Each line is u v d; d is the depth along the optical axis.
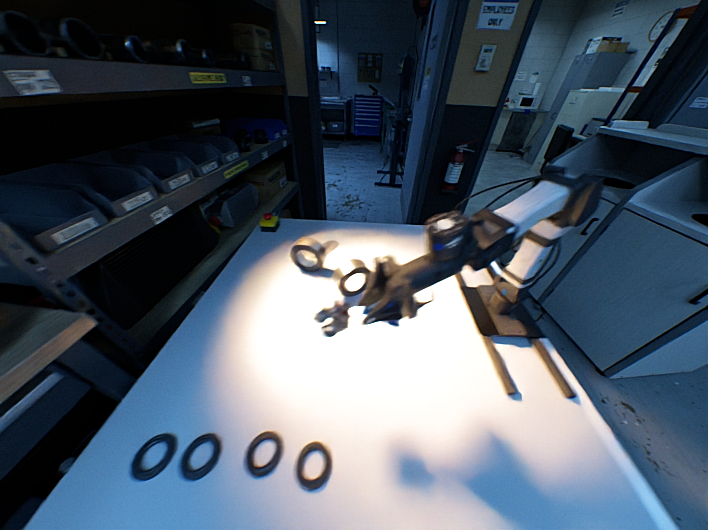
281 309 0.731
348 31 5.111
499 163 4.841
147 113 1.181
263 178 1.650
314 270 0.865
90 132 0.964
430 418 0.509
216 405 0.514
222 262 1.162
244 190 1.496
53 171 0.775
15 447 0.440
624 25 3.613
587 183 0.397
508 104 5.569
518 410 0.528
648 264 1.094
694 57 1.306
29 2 0.771
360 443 0.470
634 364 1.169
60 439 0.863
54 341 0.457
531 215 0.399
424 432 0.488
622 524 0.395
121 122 1.071
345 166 4.288
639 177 1.500
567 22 4.625
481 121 1.634
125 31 1.048
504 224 0.392
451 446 0.471
